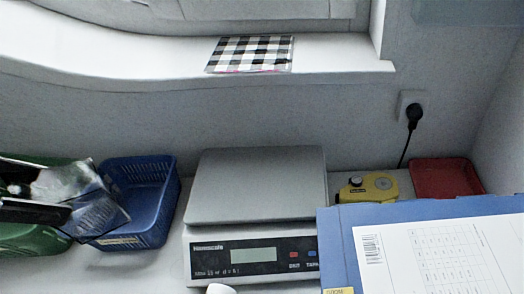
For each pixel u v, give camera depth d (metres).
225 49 0.649
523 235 0.416
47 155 0.757
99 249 0.647
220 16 0.650
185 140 0.756
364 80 0.626
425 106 0.704
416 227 0.418
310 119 0.744
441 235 0.411
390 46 0.621
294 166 0.694
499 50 0.642
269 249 0.611
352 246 0.397
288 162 0.701
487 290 0.365
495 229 0.421
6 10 0.639
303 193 0.646
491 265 0.386
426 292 0.361
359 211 0.433
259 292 0.621
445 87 0.707
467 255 0.394
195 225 0.597
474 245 0.404
